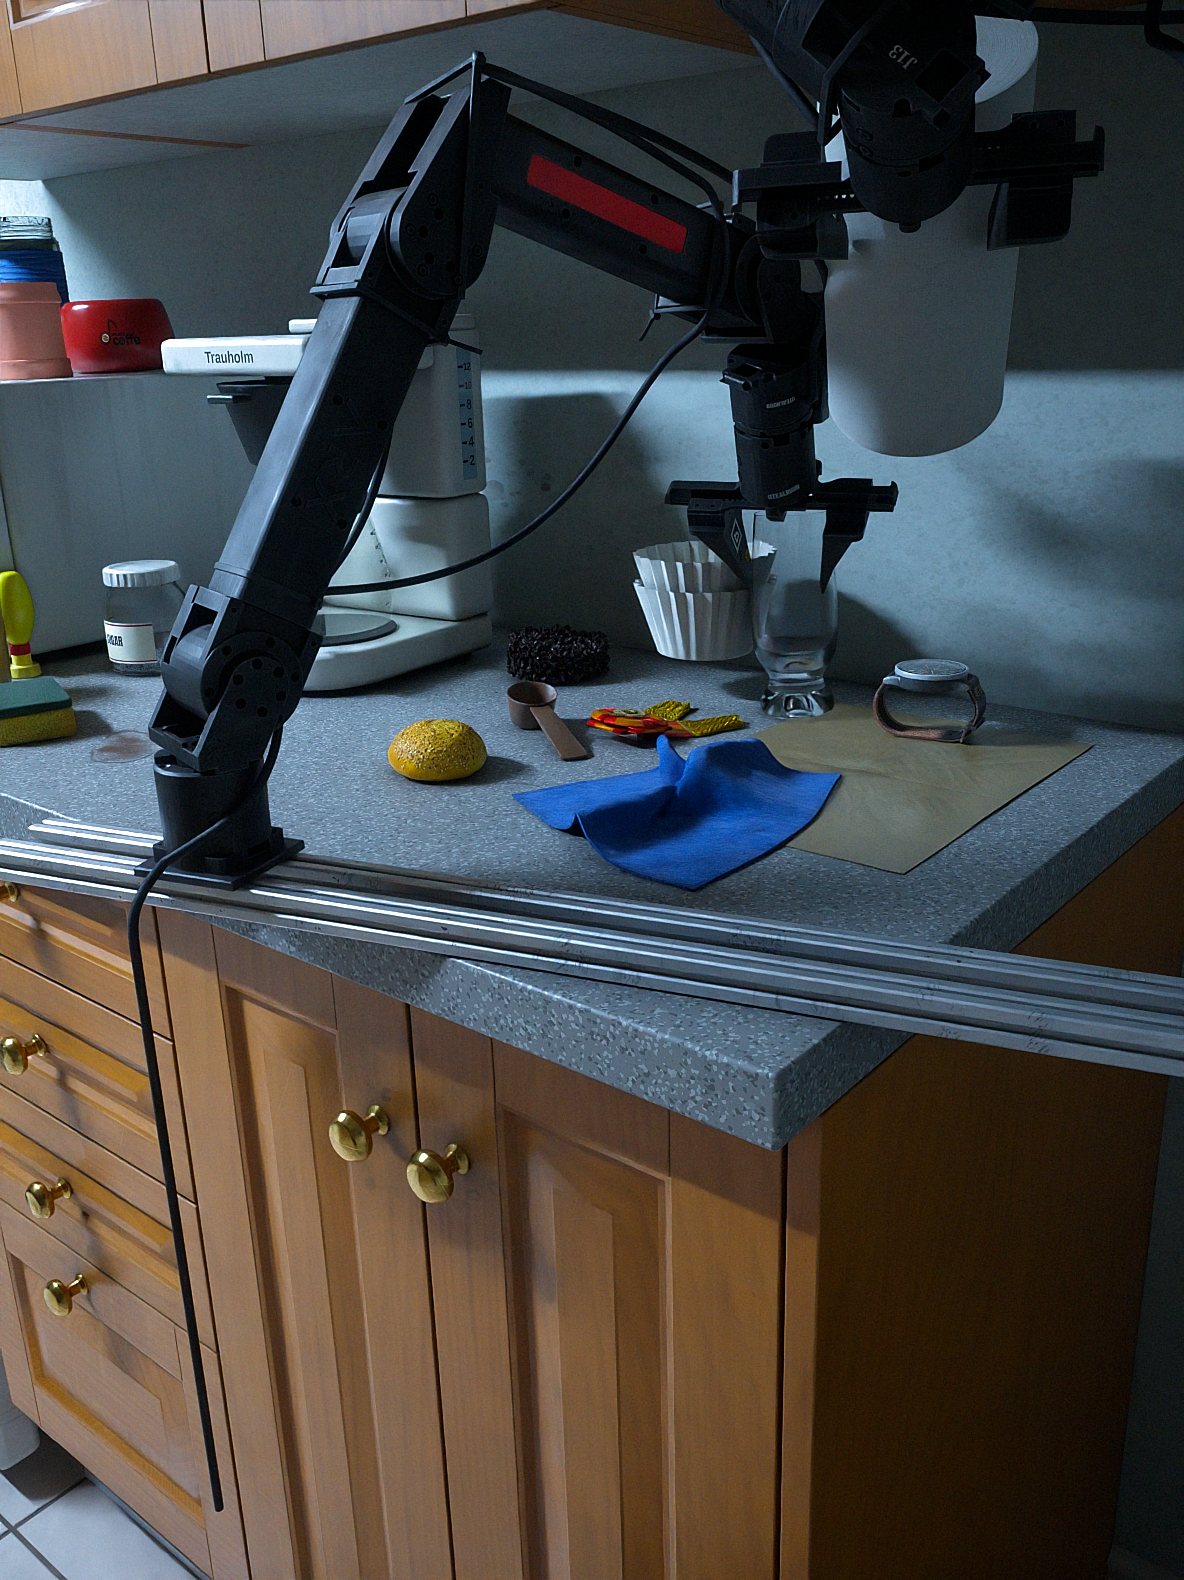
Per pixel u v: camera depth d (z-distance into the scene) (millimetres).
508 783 988
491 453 1444
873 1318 735
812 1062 622
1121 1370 1205
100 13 1159
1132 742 1040
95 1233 1204
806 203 665
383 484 1324
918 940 724
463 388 1277
